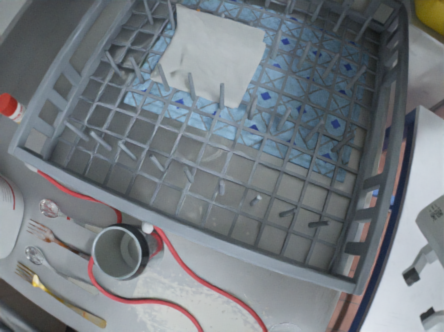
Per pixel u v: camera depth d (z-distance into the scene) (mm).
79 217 411
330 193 414
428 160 503
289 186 425
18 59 434
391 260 461
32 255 393
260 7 492
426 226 275
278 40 407
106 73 464
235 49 450
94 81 460
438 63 510
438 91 593
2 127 443
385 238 509
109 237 347
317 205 419
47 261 394
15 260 392
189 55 456
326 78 460
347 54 472
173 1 500
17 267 389
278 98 445
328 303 387
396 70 388
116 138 438
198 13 405
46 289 376
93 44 478
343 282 300
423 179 495
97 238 292
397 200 518
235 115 443
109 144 436
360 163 426
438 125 521
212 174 423
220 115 442
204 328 379
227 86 443
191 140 438
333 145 434
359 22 493
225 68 451
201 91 436
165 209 416
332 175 424
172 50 455
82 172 426
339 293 390
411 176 496
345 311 1206
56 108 450
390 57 425
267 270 399
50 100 379
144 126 443
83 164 429
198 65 452
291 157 430
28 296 379
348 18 488
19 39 412
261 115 443
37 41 464
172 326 379
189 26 441
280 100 449
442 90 581
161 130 441
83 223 397
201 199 411
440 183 493
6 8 359
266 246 406
